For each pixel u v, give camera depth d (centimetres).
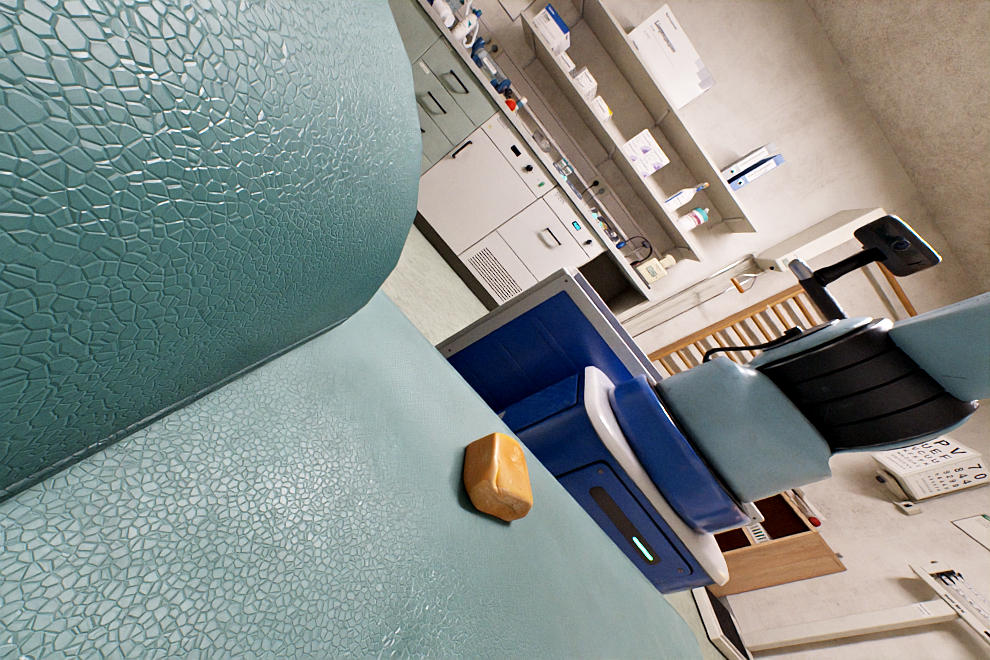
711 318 255.8
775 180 220.1
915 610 168.8
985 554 181.2
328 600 7.6
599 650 13.6
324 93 5.6
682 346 253.5
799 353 34.1
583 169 232.2
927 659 162.7
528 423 39.5
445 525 11.4
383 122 7.5
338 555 8.3
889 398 28.9
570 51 216.6
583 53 215.7
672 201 211.6
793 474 31.2
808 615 199.3
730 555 217.6
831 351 30.9
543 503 17.1
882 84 185.4
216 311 5.1
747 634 196.3
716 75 207.7
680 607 175.3
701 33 202.4
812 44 195.4
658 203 209.0
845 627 177.1
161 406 5.8
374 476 10.5
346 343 13.1
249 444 8.3
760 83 205.3
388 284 145.2
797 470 31.1
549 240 202.7
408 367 15.3
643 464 33.4
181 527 6.5
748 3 194.4
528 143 185.7
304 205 5.7
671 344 263.3
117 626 5.3
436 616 9.3
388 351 14.9
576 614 13.8
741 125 213.7
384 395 13.0
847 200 216.9
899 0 155.7
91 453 5.7
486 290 226.4
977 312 25.6
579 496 34.1
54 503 5.5
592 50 214.4
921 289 225.9
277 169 5.0
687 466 31.7
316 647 6.9
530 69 223.6
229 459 7.8
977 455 195.4
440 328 157.9
